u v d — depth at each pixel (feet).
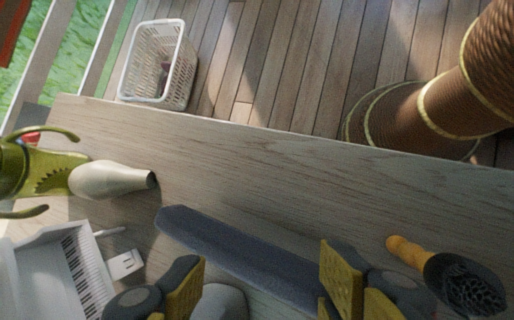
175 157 0.804
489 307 0.302
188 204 0.750
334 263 0.204
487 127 1.477
